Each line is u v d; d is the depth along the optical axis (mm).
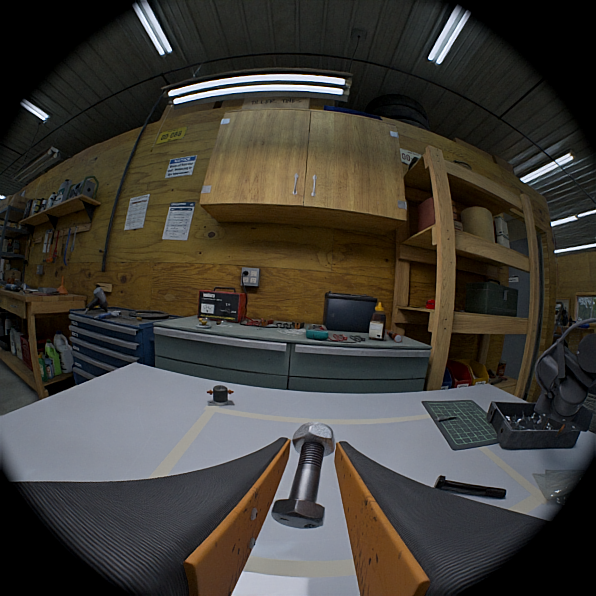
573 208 1613
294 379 812
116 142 1356
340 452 65
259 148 1038
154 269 1371
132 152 1321
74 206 1250
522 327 863
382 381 808
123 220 1368
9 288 776
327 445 78
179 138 1346
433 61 881
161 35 671
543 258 1406
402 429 469
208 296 1080
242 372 814
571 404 116
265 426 482
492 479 203
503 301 973
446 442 375
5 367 872
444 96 1278
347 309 1114
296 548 156
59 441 191
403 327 1316
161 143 1352
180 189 1358
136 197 1361
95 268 1378
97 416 328
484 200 1088
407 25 615
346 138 1030
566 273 3438
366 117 1023
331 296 1110
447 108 1446
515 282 1916
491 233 932
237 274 1364
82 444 222
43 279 1394
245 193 1044
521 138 1216
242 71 792
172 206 1358
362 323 1114
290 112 1030
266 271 1361
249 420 501
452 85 1076
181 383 649
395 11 528
